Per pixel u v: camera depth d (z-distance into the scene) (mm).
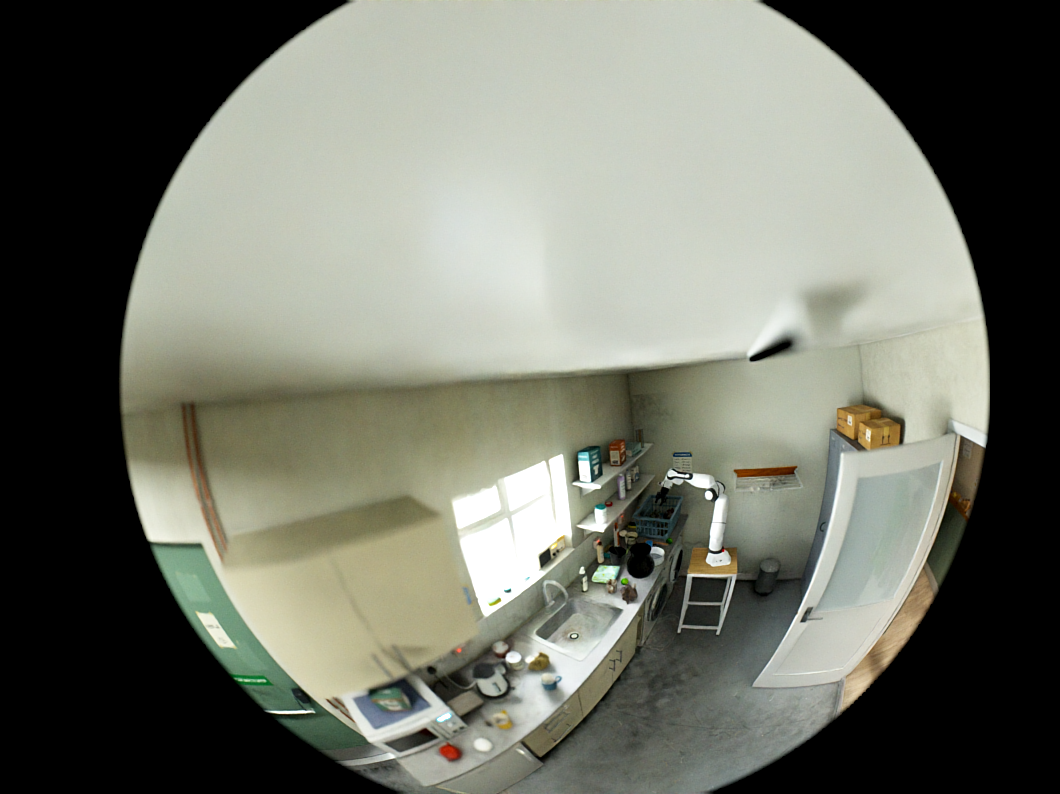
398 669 491
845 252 111
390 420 995
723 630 1482
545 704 673
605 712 924
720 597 1958
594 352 717
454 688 734
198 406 314
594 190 98
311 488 679
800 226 101
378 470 920
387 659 471
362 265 122
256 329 138
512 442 1535
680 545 2373
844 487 675
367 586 542
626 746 523
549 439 1798
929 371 379
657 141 66
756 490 1775
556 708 642
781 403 1971
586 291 235
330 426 784
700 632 1576
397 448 1004
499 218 112
